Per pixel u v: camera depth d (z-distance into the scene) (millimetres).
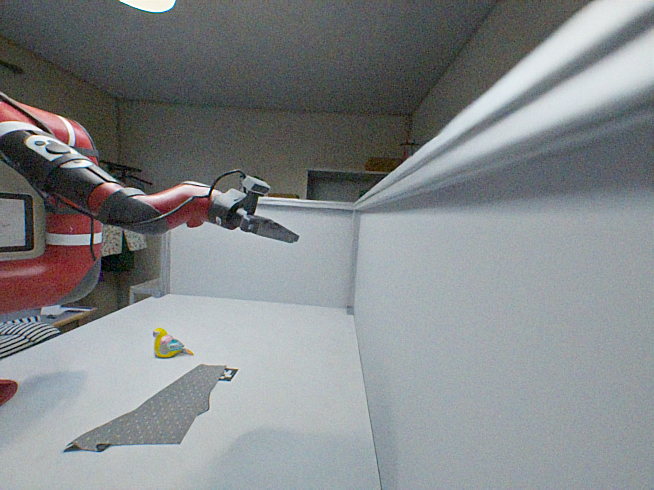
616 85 83
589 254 124
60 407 657
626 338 108
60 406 660
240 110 2261
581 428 125
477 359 206
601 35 90
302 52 1443
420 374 326
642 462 104
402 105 2008
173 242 1457
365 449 577
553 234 143
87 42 1552
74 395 695
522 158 154
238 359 876
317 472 521
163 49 1532
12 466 524
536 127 112
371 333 720
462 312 232
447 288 264
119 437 572
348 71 1594
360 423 644
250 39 1373
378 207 748
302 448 568
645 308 103
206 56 1557
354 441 594
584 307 125
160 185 2356
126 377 766
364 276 969
